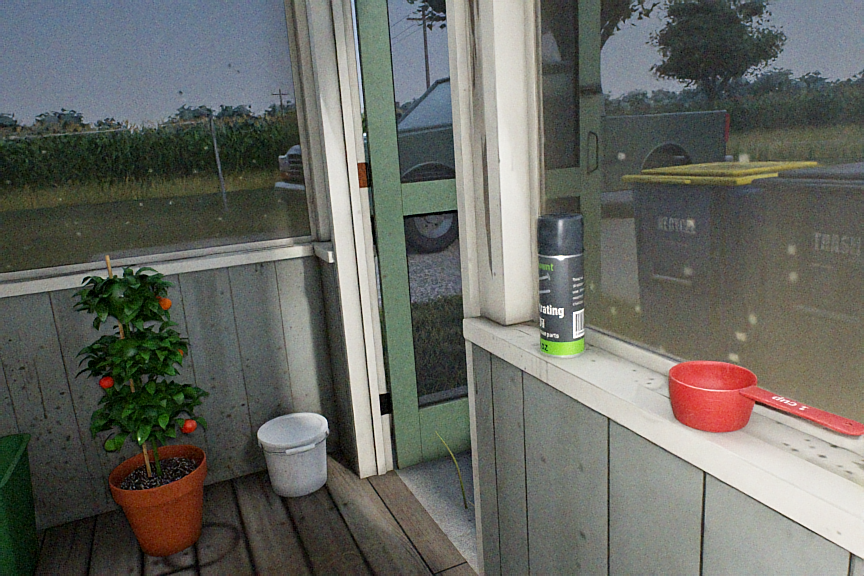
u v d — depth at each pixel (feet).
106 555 5.780
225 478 6.969
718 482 2.063
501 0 3.003
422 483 6.637
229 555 5.657
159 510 5.500
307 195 6.969
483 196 3.362
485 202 3.347
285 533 5.921
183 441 6.694
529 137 3.196
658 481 2.335
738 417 2.031
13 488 5.181
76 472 6.297
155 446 5.724
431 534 5.761
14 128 5.721
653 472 2.353
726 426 2.040
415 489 6.531
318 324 7.092
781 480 1.776
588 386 2.559
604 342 2.899
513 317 3.385
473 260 3.546
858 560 1.655
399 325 6.526
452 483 6.597
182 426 5.401
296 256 6.783
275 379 6.999
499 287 3.359
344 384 6.758
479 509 3.948
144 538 5.627
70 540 6.052
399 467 6.861
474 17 3.151
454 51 3.287
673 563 2.331
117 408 5.452
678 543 2.288
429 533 5.777
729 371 2.221
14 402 5.944
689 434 2.079
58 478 6.236
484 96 3.184
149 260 6.404
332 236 6.257
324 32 5.758
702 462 2.044
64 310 5.977
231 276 6.580
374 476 6.845
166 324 5.681
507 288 3.333
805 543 1.796
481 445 3.742
